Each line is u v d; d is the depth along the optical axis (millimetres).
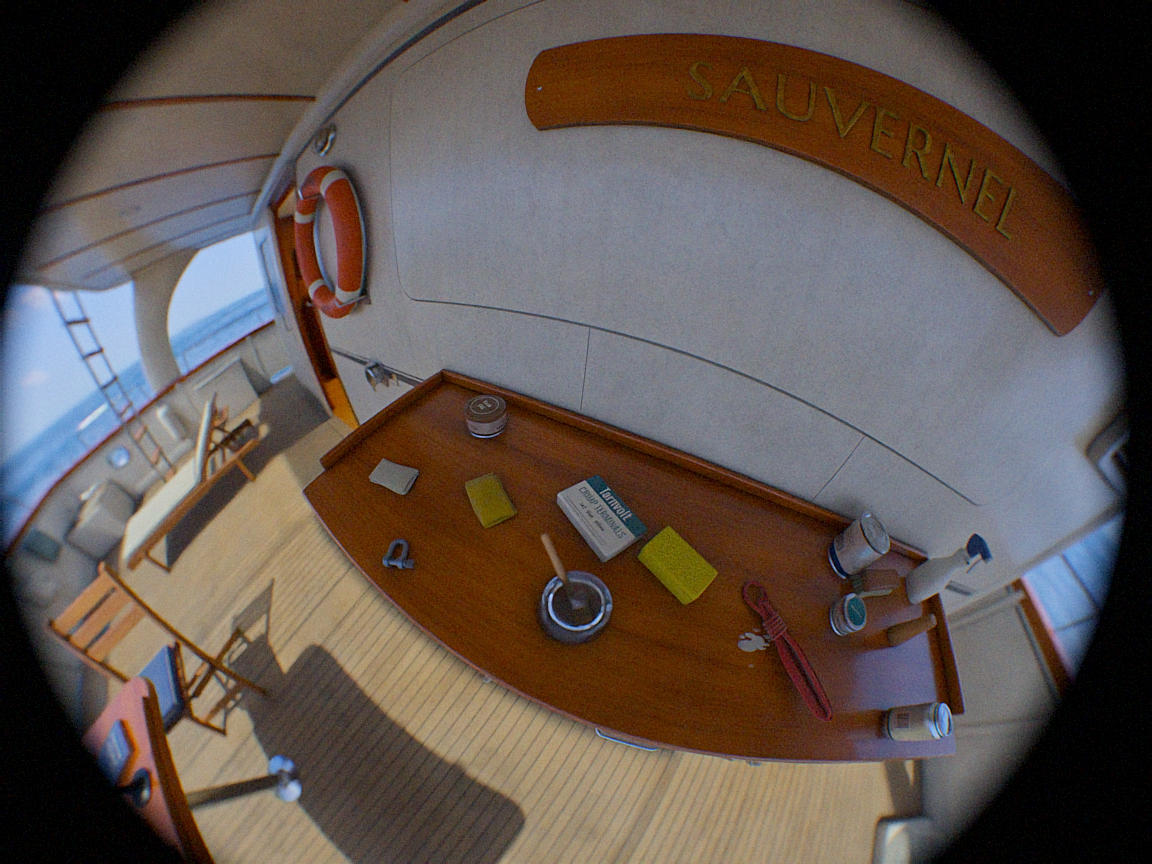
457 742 591
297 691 526
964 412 152
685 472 598
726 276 351
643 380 553
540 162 347
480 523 482
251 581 836
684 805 347
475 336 693
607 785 473
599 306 495
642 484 569
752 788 326
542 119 272
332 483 505
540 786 472
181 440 1275
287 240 1489
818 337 315
